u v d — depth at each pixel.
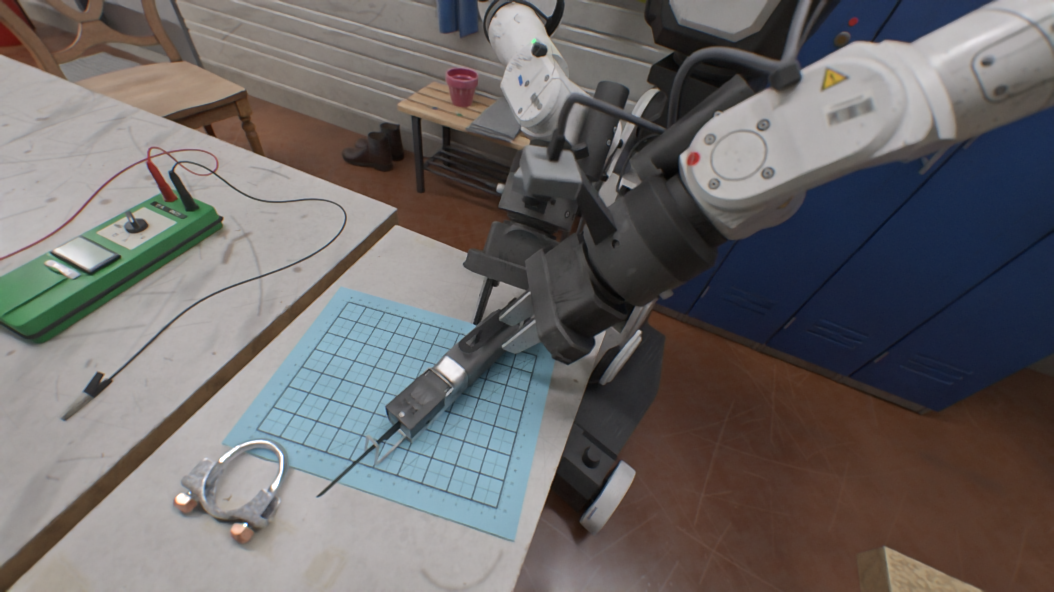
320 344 0.491
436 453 0.420
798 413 1.469
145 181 0.659
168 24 2.625
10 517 0.350
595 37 1.593
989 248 1.080
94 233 0.528
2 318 0.435
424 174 2.219
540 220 0.447
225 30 2.339
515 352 0.425
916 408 1.516
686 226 0.294
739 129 0.257
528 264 0.409
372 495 0.390
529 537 0.381
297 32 2.146
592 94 1.737
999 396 1.615
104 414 0.414
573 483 1.053
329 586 0.342
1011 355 1.233
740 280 1.445
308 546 0.358
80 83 1.568
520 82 0.450
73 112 0.769
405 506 0.387
